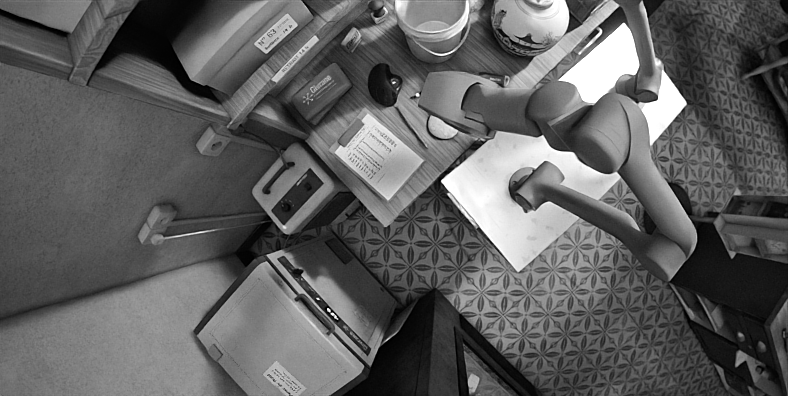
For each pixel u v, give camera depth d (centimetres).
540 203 64.8
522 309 169.0
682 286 134.3
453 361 103.2
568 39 77.4
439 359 95.6
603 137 25.7
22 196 35.1
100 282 78.6
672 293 156.3
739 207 92.7
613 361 162.3
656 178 26.7
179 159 77.6
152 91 28.2
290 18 39.4
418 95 82.0
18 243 38.4
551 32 61.9
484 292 171.3
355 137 85.1
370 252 178.2
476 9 79.3
